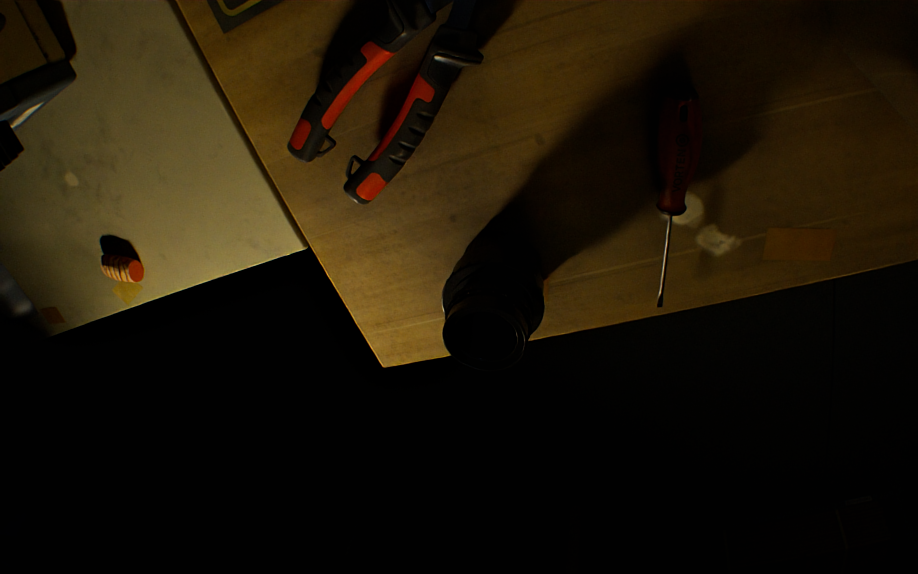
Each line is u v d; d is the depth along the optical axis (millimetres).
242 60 323
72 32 373
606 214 347
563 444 1685
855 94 269
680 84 278
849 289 1198
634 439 1622
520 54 297
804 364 1353
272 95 335
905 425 1416
